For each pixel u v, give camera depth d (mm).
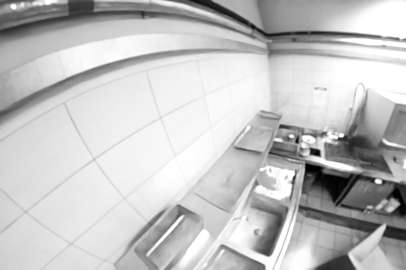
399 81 570
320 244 1092
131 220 462
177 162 639
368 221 933
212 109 789
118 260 392
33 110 168
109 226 379
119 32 301
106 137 361
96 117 324
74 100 258
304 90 1649
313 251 1061
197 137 726
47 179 211
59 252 205
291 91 1798
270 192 1364
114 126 378
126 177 436
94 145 331
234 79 947
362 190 1009
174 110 570
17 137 140
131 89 399
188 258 408
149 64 427
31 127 169
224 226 515
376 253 432
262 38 1248
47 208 202
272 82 1926
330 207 1464
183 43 465
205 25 597
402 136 499
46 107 196
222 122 905
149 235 443
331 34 943
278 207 1174
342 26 802
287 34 1318
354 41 775
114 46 274
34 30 111
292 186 1339
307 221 1463
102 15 235
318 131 1769
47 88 174
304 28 1147
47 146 211
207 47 581
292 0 993
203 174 833
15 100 111
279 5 1140
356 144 1337
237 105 1049
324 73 1312
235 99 1005
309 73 1465
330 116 1537
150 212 542
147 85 444
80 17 189
